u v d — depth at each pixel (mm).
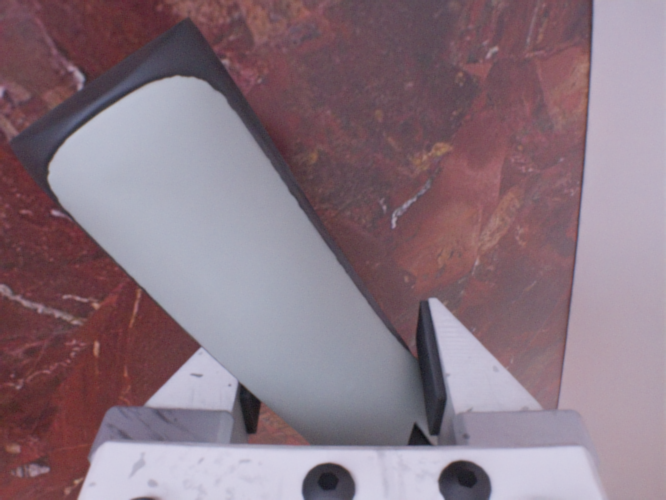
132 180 53
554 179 177
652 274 176
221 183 57
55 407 140
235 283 63
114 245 59
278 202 65
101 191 53
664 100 127
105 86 52
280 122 114
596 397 292
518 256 201
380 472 55
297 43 104
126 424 79
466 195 161
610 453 320
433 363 97
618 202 172
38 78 86
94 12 83
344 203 139
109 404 150
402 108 127
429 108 131
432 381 95
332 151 126
